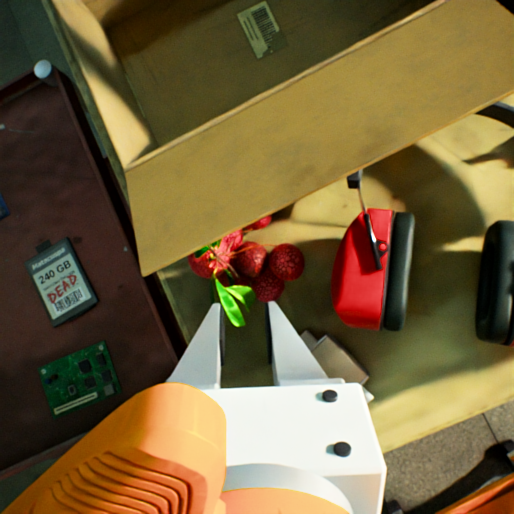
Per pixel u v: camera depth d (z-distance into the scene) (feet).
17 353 2.397
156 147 1.768
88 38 1.594
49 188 2.440
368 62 1.234
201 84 1.794
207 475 0.412
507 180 1.592
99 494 0.415
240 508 0.502
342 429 0.630
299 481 0.552
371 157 1.079
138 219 1.246
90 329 2.340
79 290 2.340
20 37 5.510
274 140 1.214
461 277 1.593
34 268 2.392
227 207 1.158
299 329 1.672
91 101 1.883
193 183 1.241
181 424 0.408
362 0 1.713
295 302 1.682
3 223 2.470
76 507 0.424
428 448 4.401
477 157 1.614
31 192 2.456
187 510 0.441
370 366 1.620
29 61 5.463
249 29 1.779
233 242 1.648
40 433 2.342
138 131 1.644
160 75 1.827
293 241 1.700
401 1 1.688
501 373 1.548
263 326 1.694
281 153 1.183
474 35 1.151
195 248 1.131
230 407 0.664
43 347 2.375
